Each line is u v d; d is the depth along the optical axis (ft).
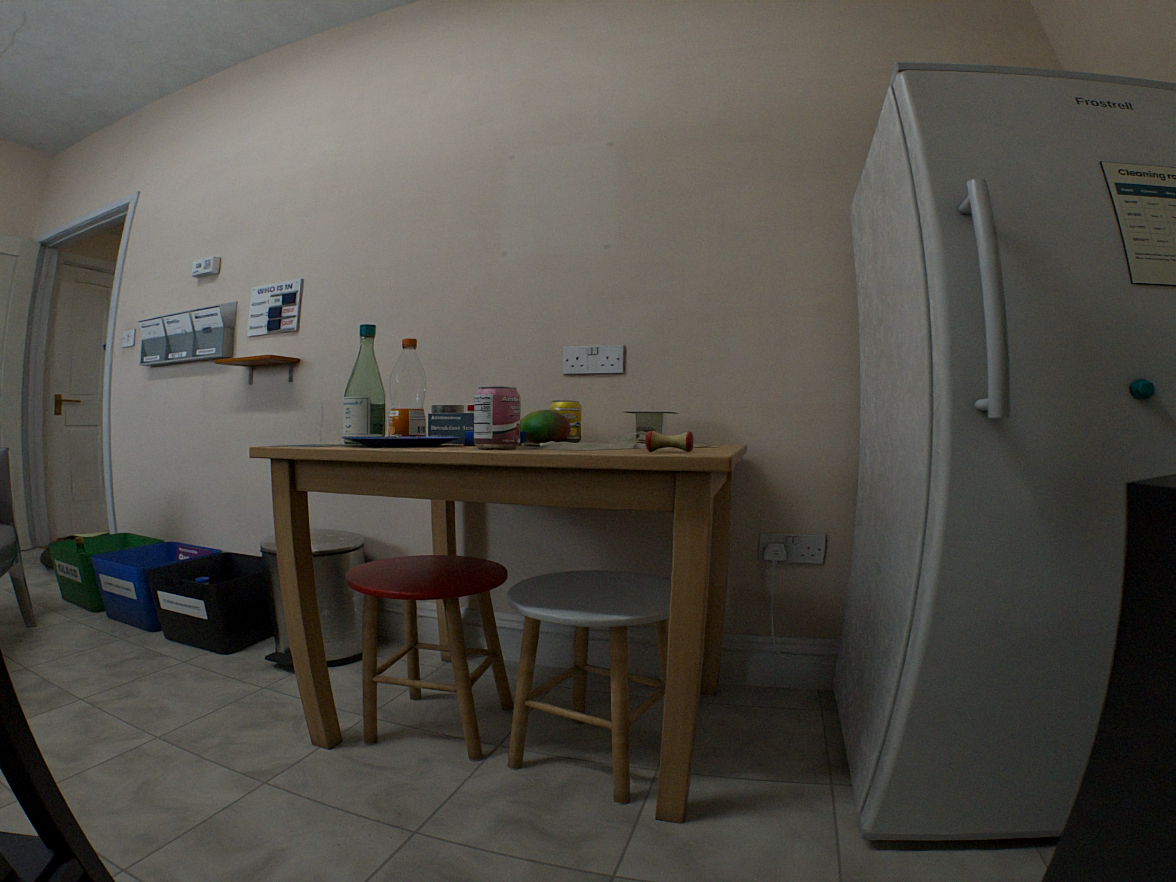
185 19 4.301
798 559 4.034
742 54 3.898
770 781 2.748
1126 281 1.668
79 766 2.240
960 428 1.891
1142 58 2.208
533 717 3.607
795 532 4.063
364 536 5.054
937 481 1.956
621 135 4.227
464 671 3.025
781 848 2.120
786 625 4.104
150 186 5.895
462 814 2.421
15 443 6.860
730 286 4.089
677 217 4.157
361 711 3.525
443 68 4.647
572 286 4.408
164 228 5.777
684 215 4.142
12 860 0.972
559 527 4.538
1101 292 1.702
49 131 6.025
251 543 5.481
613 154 4.256
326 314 5.061
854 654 3.203
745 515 4.154
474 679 3.172
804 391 3.997
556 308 4.452
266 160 5.279
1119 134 1.593
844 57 3.676
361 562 4.604
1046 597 1.816
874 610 2.833
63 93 5.143
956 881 1.694
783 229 3.954
